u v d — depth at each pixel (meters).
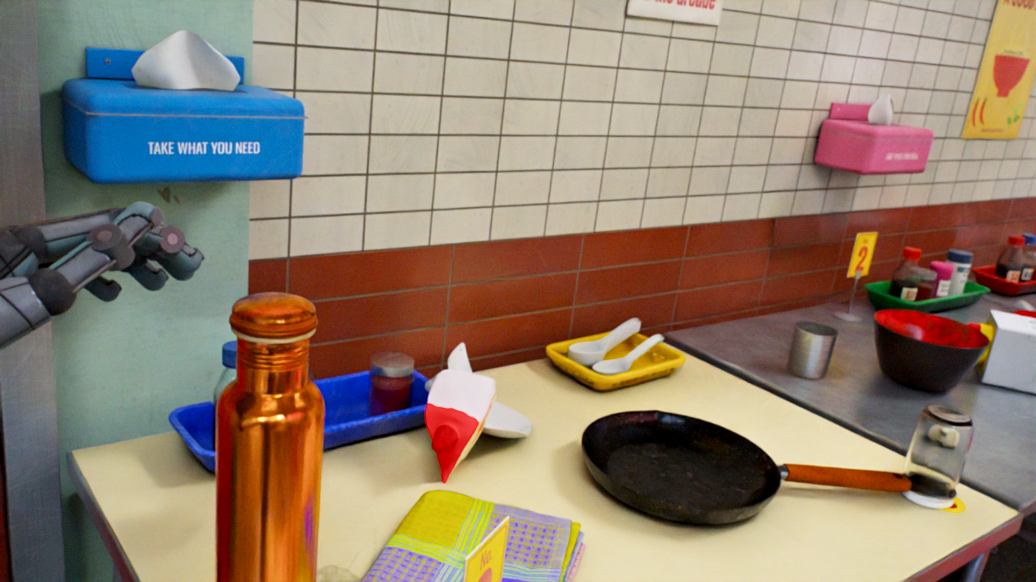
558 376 1.269
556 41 1.205
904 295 1.748
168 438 0.981
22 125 0.810
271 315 0.581
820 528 0.949
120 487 0.879
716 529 0.925
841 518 0.974
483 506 0.878
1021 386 1.409
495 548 0.584
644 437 1.089
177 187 0.961
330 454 0.986
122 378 0.992
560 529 0.853
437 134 1.138
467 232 1.217
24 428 0.896
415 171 1.136
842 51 1.596
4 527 0.930
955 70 1.849
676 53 1.348
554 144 1.261
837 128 1.591
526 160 1.239
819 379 1.370
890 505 1.014
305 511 0.631
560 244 1.329
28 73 0.799
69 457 0.924
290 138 0.898
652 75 1.333
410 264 1.177
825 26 1.544
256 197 1.019
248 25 0.952
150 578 0.753
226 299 1.036
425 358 1.243
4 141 0.805
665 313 1.530
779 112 1.543
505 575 0.793
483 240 1.239
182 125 0.830
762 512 0.968
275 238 1.049
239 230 1.019
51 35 0.845
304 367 0.611
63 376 0.952
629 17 1.270
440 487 0.945
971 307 1.866
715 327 1.555
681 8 1.319
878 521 0.977
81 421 0.979
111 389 0.988
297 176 0.919
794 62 1.524
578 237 1.347
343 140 1.062
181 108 0.825
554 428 1.109
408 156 1.123
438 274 1.210
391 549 0.805
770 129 1.543
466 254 1.228
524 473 0.993
